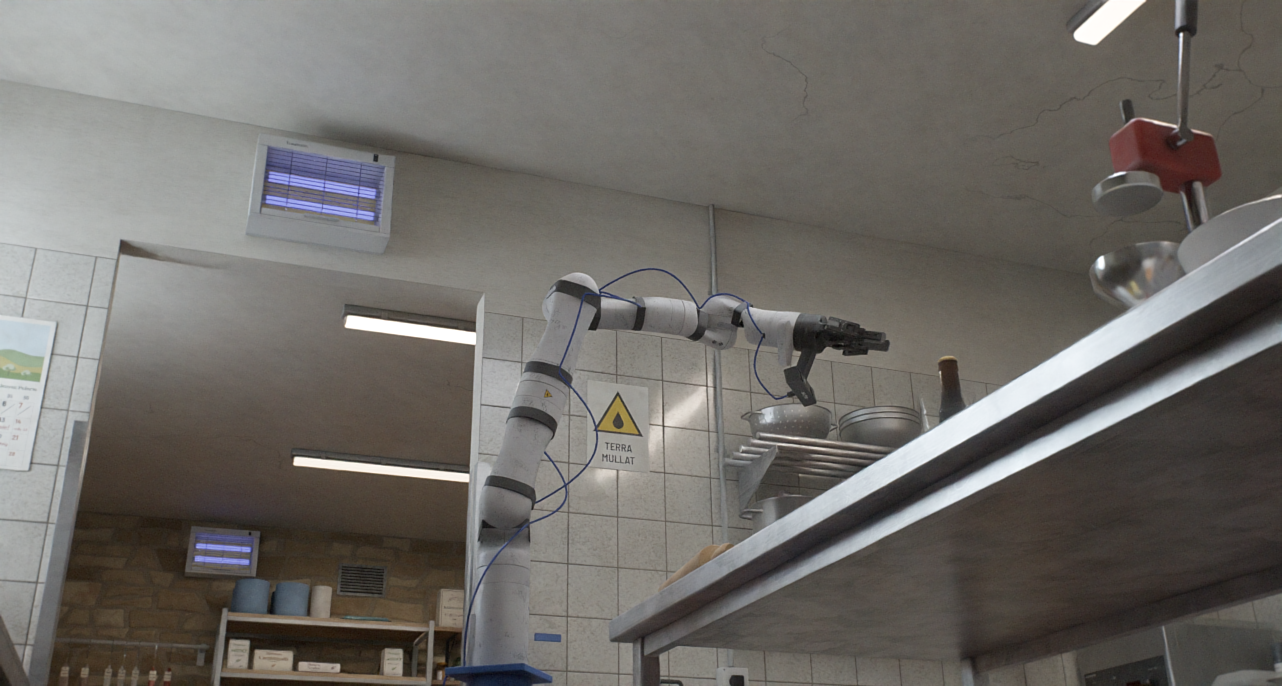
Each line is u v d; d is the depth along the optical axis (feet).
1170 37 11.457
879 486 4.890
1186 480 4.805
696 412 13.050
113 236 11.608
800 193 13.895
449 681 24.764
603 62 11.692
